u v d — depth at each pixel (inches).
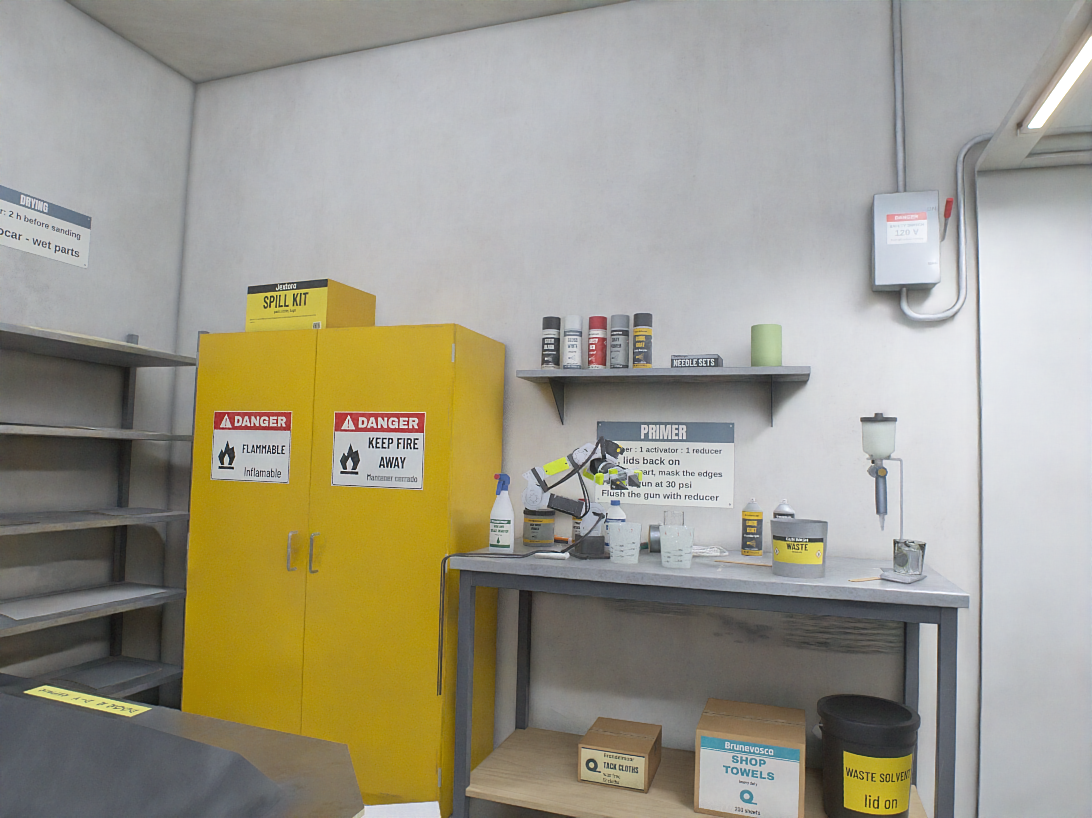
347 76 124.98
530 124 112.90
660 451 102.70
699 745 80.12
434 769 90.76
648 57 107.37
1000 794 84.73
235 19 115.43
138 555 125.26
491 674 106.53
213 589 103.92
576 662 104.58
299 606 98.91
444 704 91.80
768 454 97.97
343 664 96.05
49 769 39.94
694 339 102.30
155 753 38.70
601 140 108.88
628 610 102.67
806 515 95.84
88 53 114.44
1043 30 90.18
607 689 102.84
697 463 100.90
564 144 110.80
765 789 77.37
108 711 41.90
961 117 92.81
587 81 110.29
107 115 118.25
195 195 134.44
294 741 38.88
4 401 102.66
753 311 99.92
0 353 102.03
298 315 105.89
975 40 92.80
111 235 119.60
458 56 118.01
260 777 34.65
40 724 41.93
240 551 102.78
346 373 98.99
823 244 97.48
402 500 94.83
